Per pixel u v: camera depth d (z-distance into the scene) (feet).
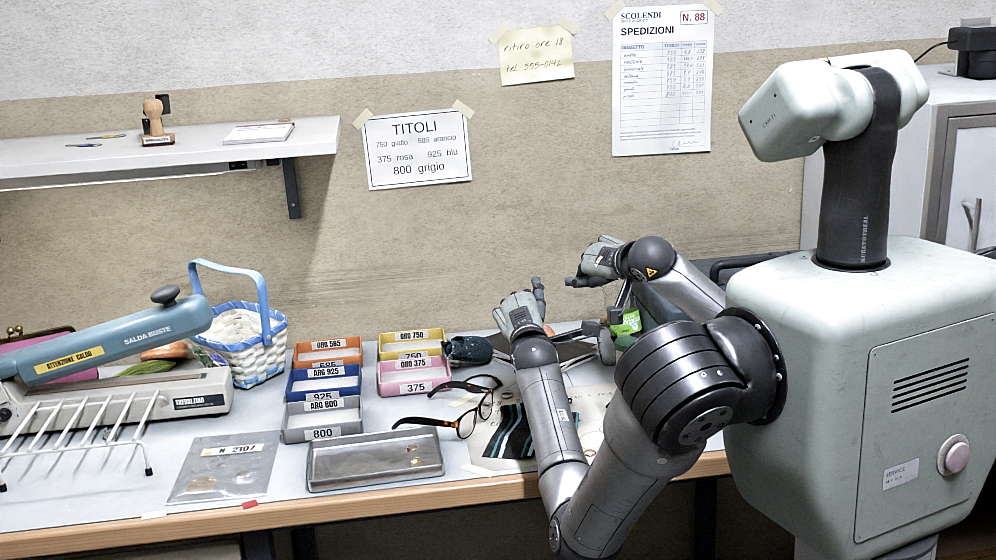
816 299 3.029
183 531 4.630
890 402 3.086
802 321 2.986
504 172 6.445
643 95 6.401
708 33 6.326
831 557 3.249
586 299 6.824
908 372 3.085
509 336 5.155
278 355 6.070
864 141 3.127
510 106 6.308
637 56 6.312
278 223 6.347
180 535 4.635
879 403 3.063
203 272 6.384
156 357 6.238
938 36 6.554
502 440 5.145
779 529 7.697
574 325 6.729
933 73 6.081
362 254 6.493
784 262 3.391
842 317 2.922
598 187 6.569
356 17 5.997
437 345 6.463
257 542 4.890
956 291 3.112
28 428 5.487
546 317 6.827
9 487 4.983
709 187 6.679
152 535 4.615
